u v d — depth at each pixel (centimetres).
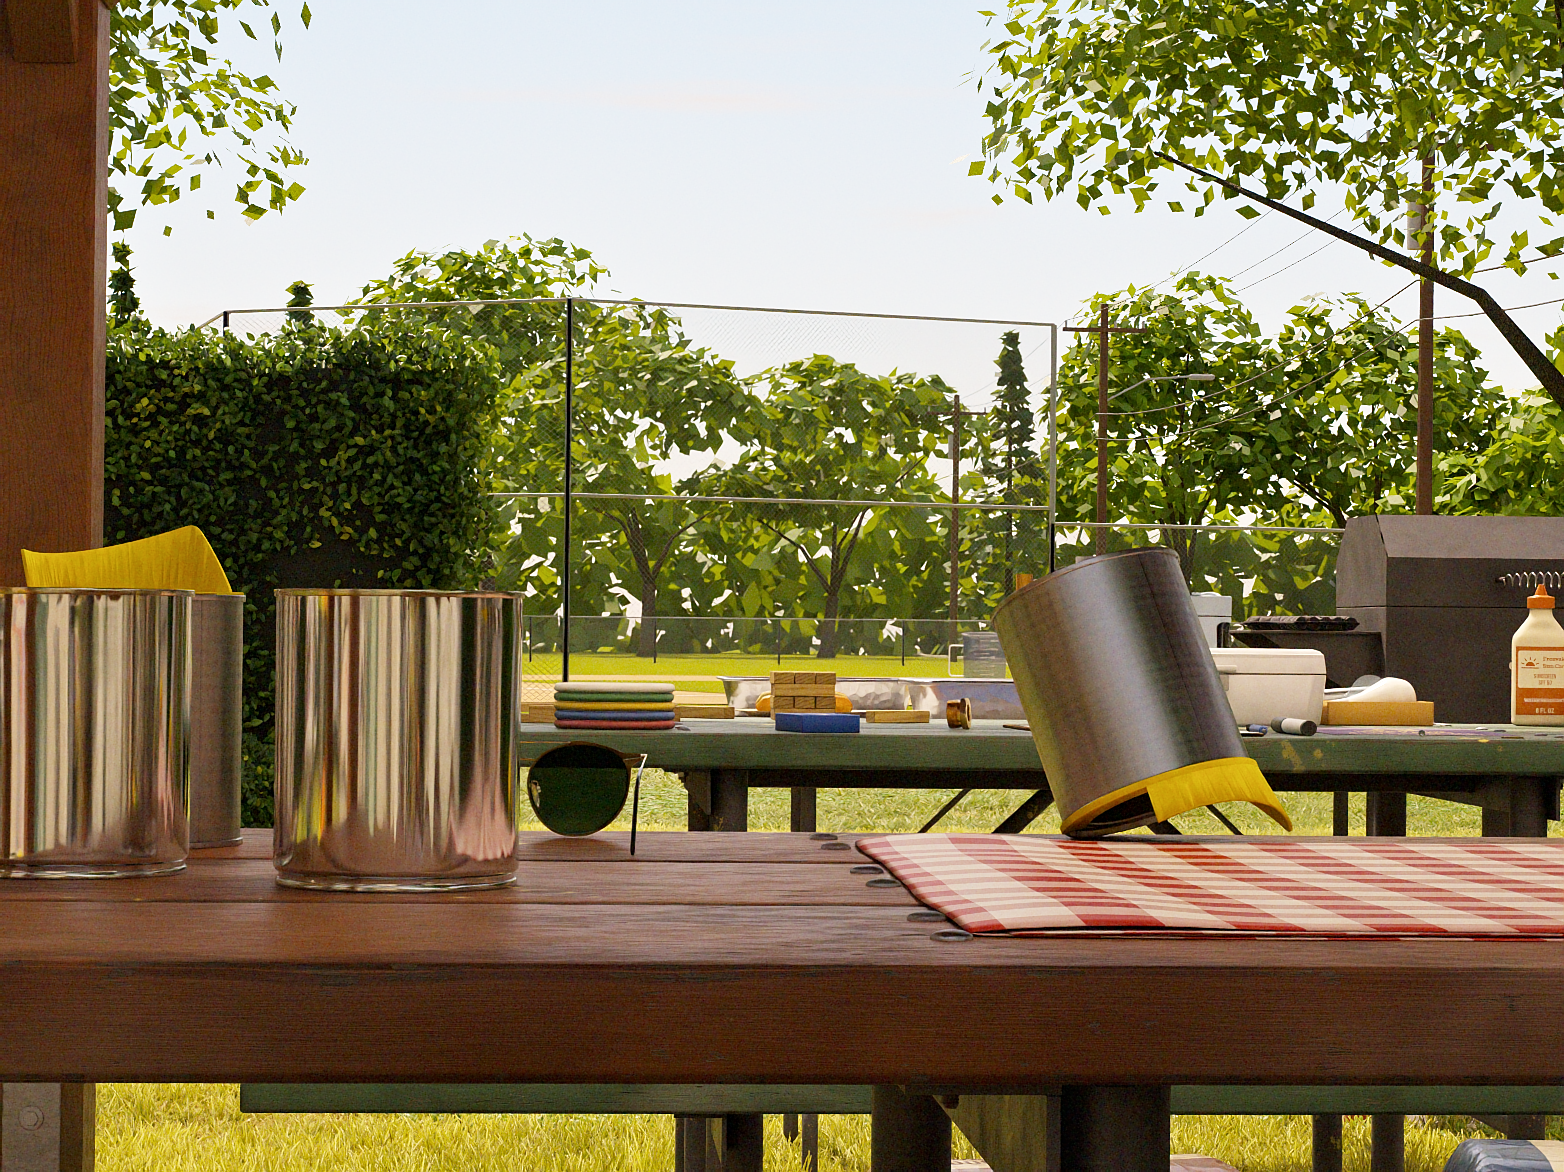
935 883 136.7
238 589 979.0
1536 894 135.9
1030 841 163.7
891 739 361.8
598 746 171.0
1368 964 107.6
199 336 998.0
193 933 114.3
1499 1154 207.2
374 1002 104.8
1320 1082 106.7
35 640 138.0
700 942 112.9
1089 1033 106.1
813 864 152.4
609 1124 575.6
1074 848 161.6
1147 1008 106.2
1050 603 171.7
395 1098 317.8
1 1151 472.9
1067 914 118.6
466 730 133.9
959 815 1646.8
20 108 475.1
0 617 138.4
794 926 119.5
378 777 132.8
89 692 138.2
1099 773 169.3
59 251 475.2
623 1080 105.4
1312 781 399.5
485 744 134.5
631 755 170.6
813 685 417.8
